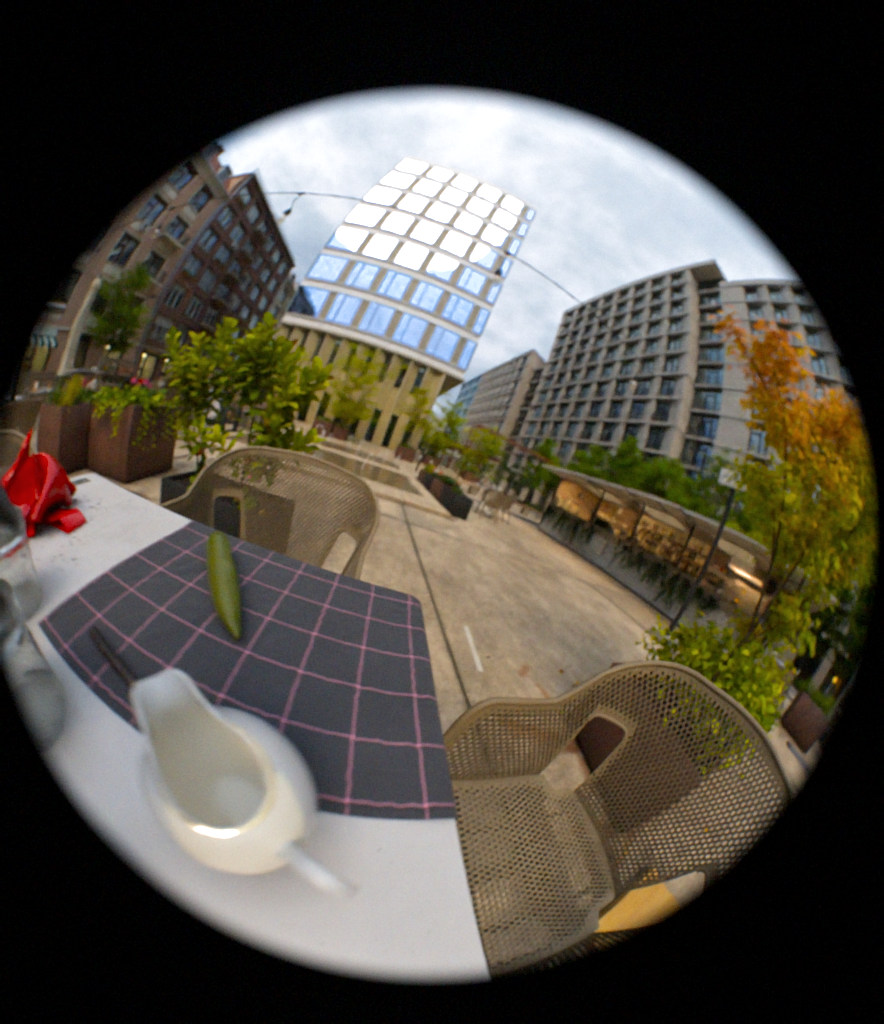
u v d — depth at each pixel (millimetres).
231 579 217
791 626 279
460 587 2286
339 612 297
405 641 292
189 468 2297
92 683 55
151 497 1396
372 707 192
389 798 118
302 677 191
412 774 142
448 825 106
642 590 5120
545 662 1584
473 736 350
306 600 290
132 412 1098
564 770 764
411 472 11867
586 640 2092
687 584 3920
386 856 75
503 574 3052
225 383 1073
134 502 261
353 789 117
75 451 791
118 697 68
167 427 1682
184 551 249
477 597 2215
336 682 202
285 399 1141
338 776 122
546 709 374
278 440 1183
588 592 3737
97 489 212
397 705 203
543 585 3219
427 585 2107
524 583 3020
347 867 61
